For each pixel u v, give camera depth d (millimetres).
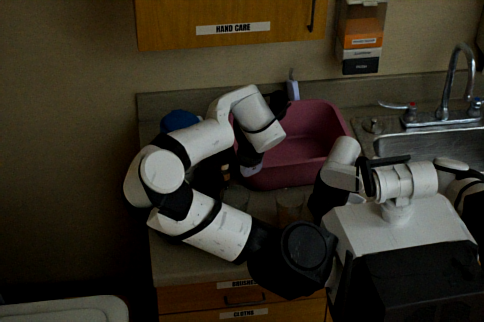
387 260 1480
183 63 2479
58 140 2589
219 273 2123
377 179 1495
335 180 1968
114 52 2420
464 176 1819
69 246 2883
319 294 2298
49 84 2456
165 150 1447
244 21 2031
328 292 1573
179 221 1444
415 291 1425
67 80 2456
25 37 2346
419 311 1419
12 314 1969
